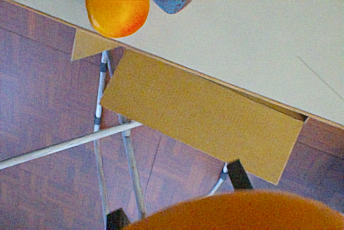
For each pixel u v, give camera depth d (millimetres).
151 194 1757
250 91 437
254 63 417
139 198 995
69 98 1600
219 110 1037
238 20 399
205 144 1027
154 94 1042
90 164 1766
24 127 1758
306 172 1466
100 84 1495
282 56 405
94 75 1506
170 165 1636
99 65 1476
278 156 1021
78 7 442
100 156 1589
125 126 1095
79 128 1671
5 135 1819
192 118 1035
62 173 1848
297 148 1423
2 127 1796
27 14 1449
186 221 94
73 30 1429
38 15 1438
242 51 414
